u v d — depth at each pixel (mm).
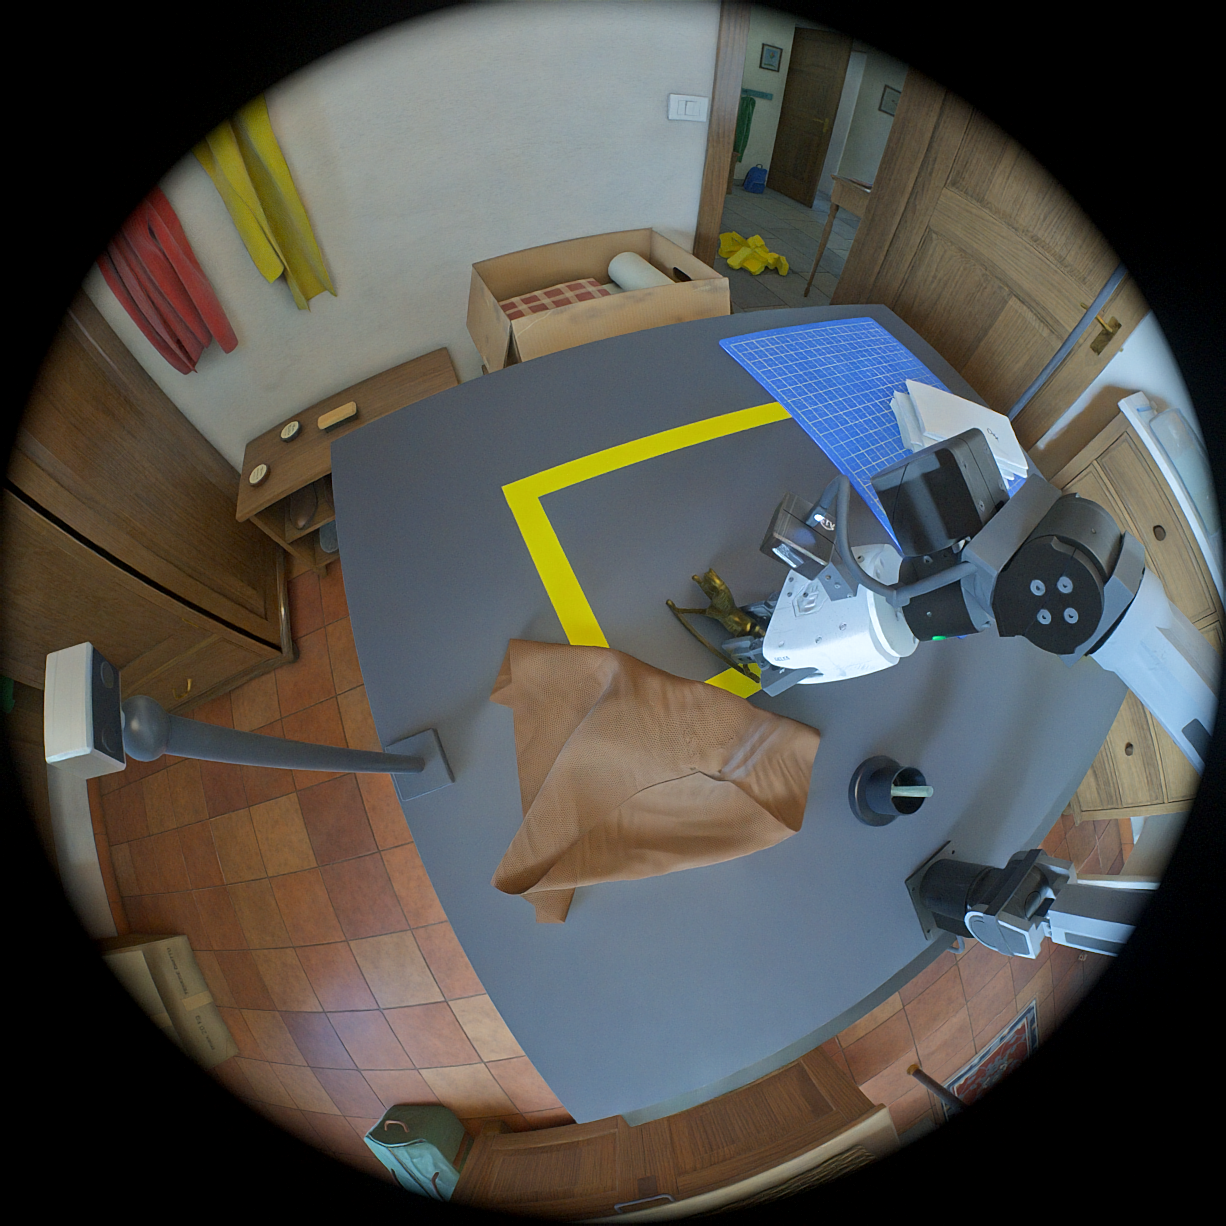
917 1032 704
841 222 2760
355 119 396
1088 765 360
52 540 324
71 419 337
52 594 388
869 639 238
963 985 751
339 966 842
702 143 712
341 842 1001
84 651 73
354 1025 758
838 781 386
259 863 944
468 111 491
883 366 630
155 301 400
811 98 1785
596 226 909
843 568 253
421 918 933
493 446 541
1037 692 408
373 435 558
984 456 165
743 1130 453
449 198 690
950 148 600
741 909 342
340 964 846
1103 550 103
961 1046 627
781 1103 502
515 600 460
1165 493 417
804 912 336
